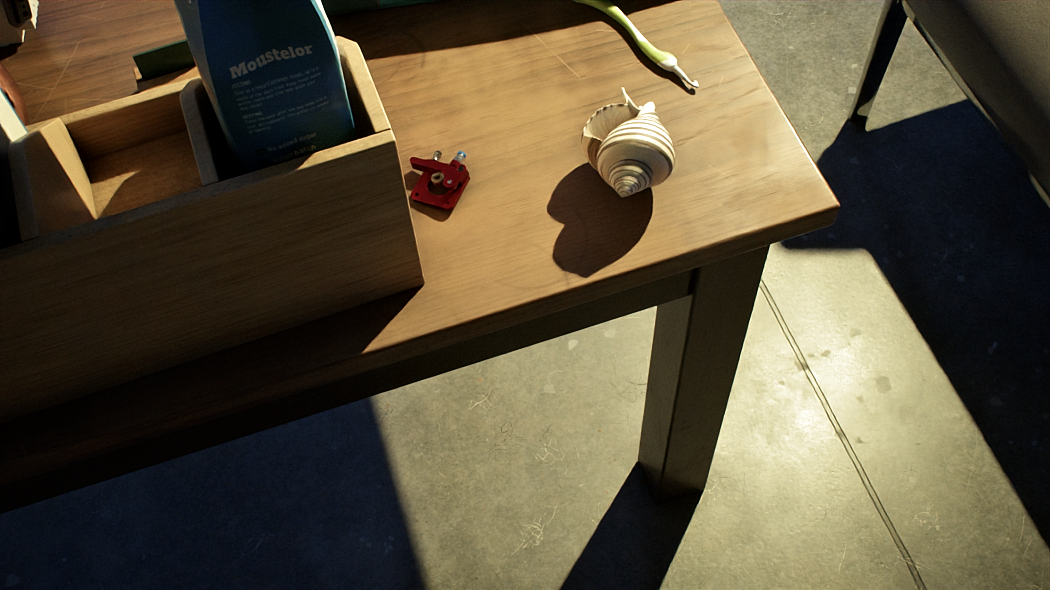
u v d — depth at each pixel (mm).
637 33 1080
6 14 1064
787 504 1578
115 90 1078
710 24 1094
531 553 1555
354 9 1110
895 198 1842
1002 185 1848
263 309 897
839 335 1714
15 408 887
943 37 1577
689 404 1320
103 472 1021
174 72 1050
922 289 1751
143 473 1639
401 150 1027
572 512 1584
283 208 806
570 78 1065
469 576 1541
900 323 1721
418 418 1668
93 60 1100
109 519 1604
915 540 1544
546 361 1710
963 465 1598
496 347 1072
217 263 830
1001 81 1478
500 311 936
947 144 1896
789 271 1777
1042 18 1430
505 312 937
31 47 1112
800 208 977
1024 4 1448
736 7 2079
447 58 1084
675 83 1057
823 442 1624
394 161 807
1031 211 1819
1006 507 1564
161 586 1550
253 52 724
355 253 880
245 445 1656
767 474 1602
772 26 2051
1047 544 1535
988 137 1900
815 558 1537
